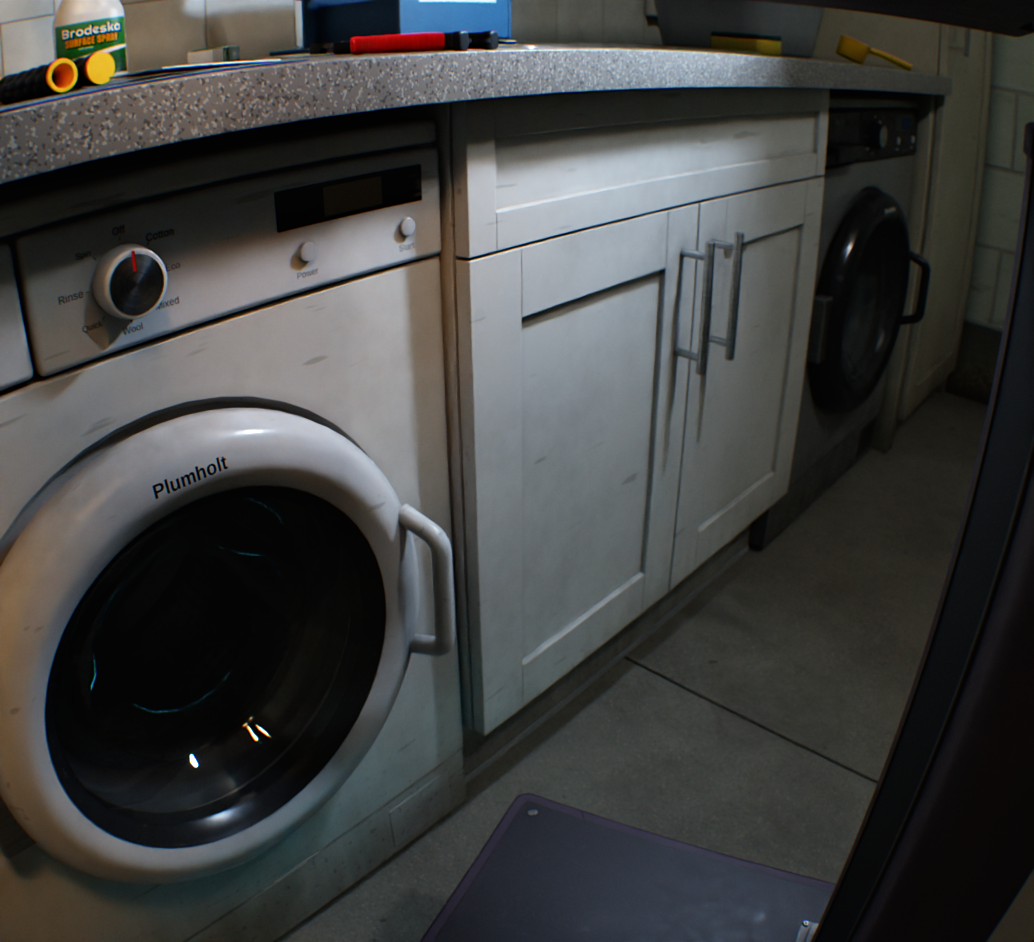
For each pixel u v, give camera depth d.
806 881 0.726
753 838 1.057
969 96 1.811
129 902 0.719
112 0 0.758
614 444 1.061
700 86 0.881
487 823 1.098
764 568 1.608
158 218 0.559
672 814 1.103
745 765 1.175
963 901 0.270
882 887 0.347
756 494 1.440
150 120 0.466
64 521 0.543
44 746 0.565
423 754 1.005
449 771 1.062
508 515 0.930
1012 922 0.262
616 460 1.076
